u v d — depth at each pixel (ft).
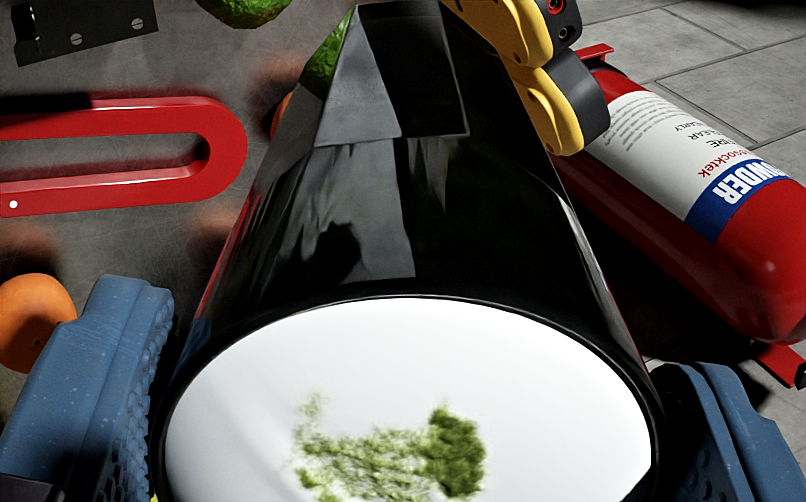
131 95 1.565
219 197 1.777
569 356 0.361
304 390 0.359
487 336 0.351
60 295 1.564
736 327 2.452
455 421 0.362
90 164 1.594
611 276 2.993
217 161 1.677
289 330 0.354
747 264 2.324
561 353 0.360
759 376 2.565
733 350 2.664
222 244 1.841
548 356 0.358
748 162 2.506
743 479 0.367
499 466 0.377
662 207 2.586
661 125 2.710
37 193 1.520
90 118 1.499
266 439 0.371
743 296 2.352
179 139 1.663
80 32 1.232
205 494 0.402
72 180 1.570
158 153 1.656
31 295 1.519
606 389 0.372
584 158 2.866
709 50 4.470
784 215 2.306
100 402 0.332
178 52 1.568
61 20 1.210
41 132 1.465
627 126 2.766
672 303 2.862
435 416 0.360
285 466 0.377
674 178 2.570
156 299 0.394
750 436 0.388
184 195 1.680
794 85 4.124
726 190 2.443
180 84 1.604
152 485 0.436
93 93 1.525
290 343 0.355
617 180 2.742
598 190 2.831
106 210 1.662
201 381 0.373
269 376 0.360
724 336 2.718
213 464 0.388
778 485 0.362
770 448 0.384
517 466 0.378
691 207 2.499
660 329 2.764
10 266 1.614
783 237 2.280
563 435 0.373
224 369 0.366
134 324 0.375
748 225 2.350
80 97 1.516
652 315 2.820
